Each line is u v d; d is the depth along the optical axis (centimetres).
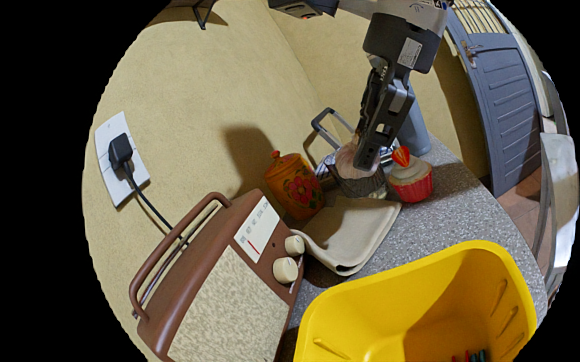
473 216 22.3
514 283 7.3
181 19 29.2
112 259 12.7
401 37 14.7
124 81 16.5
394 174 30.6
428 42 14.7
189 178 29.4
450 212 25.2
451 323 13.4
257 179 46.4
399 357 13.3
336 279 25.5
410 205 30.8
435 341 12.9
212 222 22.8
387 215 30.0
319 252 24.6
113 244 13.7
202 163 32.9
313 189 42.0
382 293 13.2
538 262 65.2
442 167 34.7
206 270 15.0
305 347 10.7
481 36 75.3
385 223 29.0
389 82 17.2
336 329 13.8
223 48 46.8
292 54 109.9
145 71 21.5
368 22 98.5
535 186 102.9
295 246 25.7
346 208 37.7
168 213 24.0
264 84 64.5
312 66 117.5
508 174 114.2
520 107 94.2
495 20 68.5
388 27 14.7
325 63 115.7
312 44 110.2
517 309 6.2
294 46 111.7
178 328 10.0
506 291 8.1
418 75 110.9
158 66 24.7
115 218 15.2
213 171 34.9
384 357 13.9
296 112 82.8
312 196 42.0
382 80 18.2
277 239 25.5
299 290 26.7
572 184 15.8
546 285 14.1
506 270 8.3
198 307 12.5
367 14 17.4
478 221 21.3
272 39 87.2
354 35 104.3
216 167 35.8
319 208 43.8
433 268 12.0
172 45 27.9
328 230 35.1
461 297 12.7
